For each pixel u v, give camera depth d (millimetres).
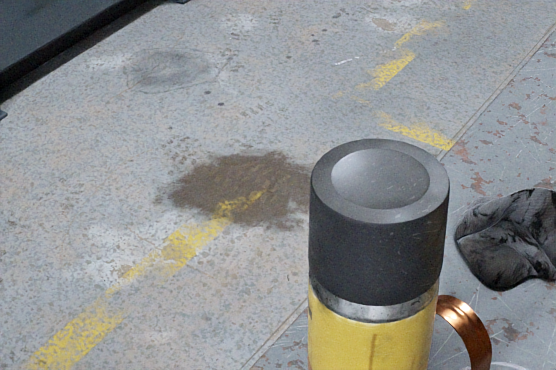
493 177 733
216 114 1749
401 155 423
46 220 1512
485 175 735
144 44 1973
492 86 1811
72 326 1320
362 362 440
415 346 442
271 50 1937
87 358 1271
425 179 409
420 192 402
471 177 733
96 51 1956
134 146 1673
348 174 413
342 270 408
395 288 409
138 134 1703
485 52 1919
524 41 1957
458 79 1833
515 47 1936
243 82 1838
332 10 2078
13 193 1572
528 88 838
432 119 1721
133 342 1295
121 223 1502
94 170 1618
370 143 430
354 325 426
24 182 1596
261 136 1688
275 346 597
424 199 397
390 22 2028
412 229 390
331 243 404
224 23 2038
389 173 413
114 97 1807
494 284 632
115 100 1798
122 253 1444
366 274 404
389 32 1991
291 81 1837
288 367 582
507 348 589
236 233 1477
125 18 2073
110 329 1315
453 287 635
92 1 1877
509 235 654
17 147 1681
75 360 1267
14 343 1294
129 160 1639
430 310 436
